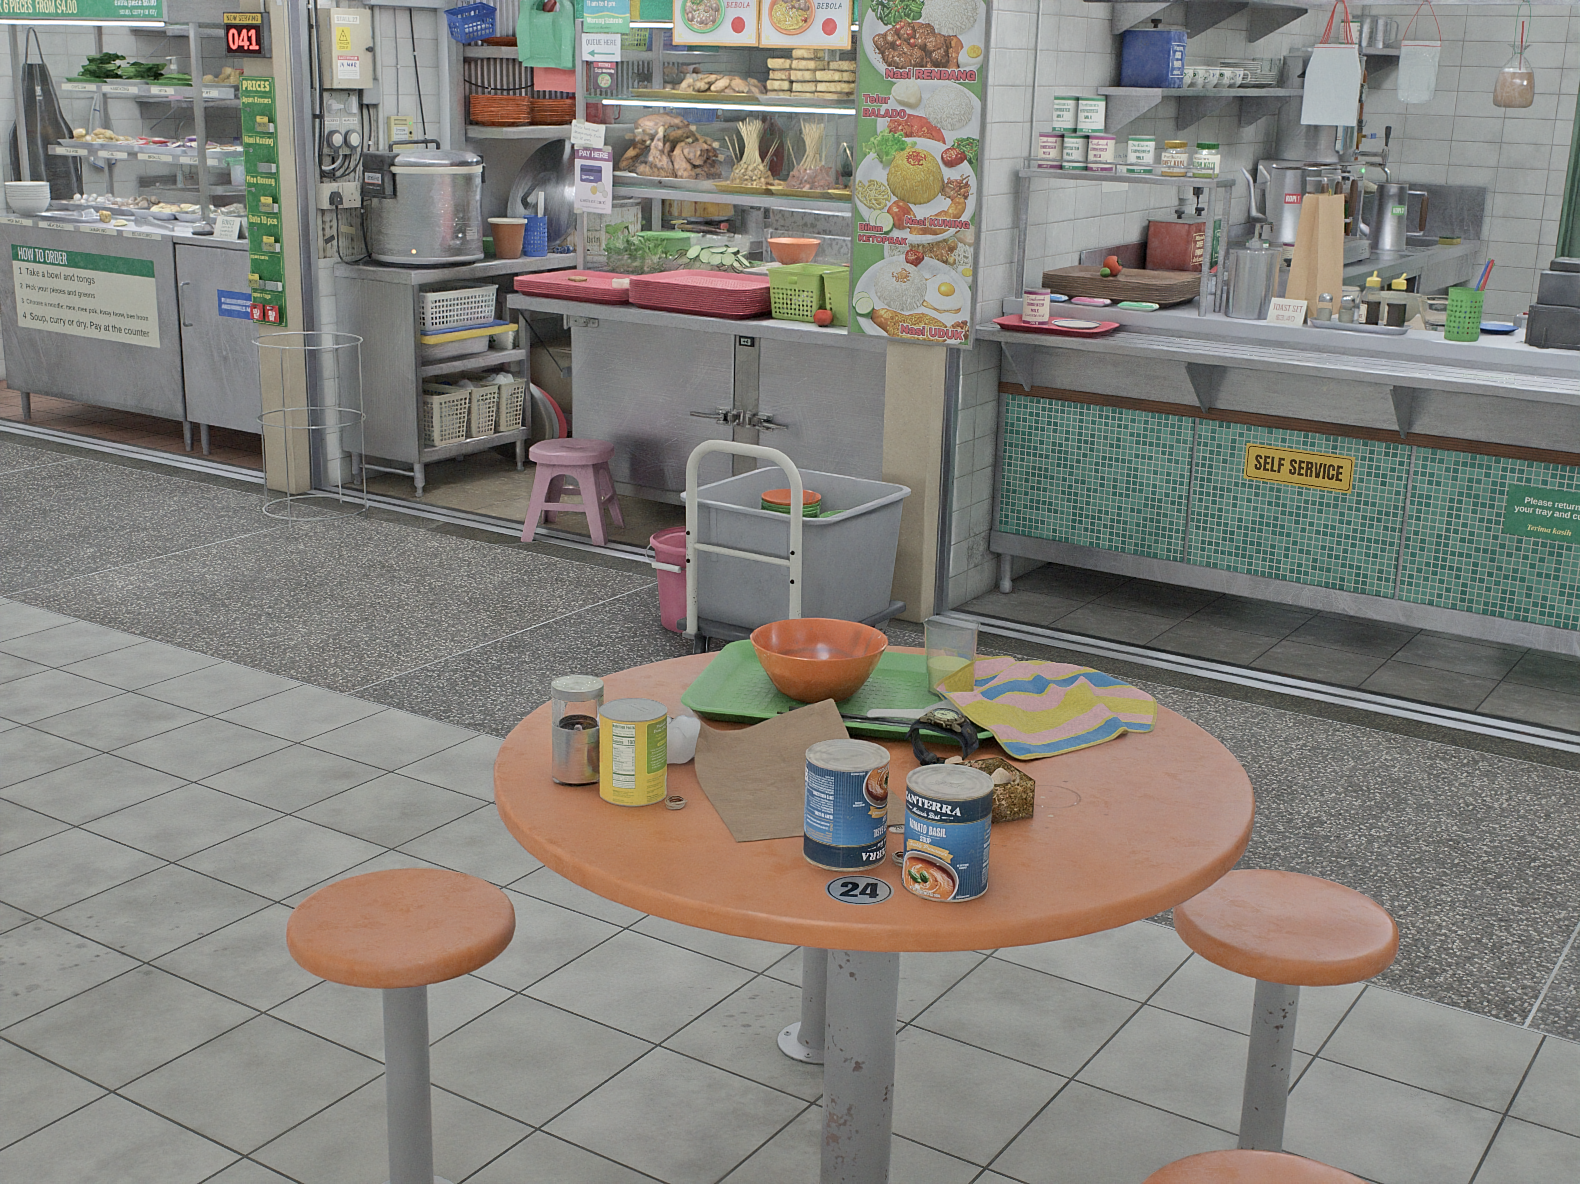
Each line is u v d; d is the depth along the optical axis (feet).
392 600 17.655
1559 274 15.083
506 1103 9.233
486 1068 9.547
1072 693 7.798
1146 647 16.781
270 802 12.849
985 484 17.977
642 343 20.047
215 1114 9.074
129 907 11.231
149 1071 9.440
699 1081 9.475
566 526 20.599
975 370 17.369
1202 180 16.290
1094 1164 8.842
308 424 21.730
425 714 14.634
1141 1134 9.101
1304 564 16.533
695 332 19.622
